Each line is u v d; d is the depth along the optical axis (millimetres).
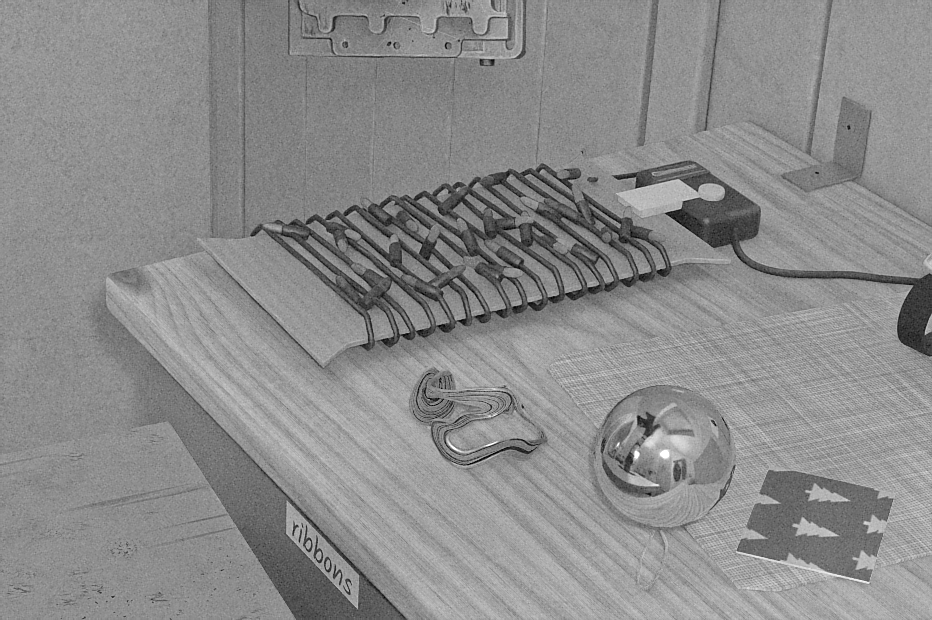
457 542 994
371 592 1031
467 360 1138
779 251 1266
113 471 1017
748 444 1078
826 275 1236
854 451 1077
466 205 1237
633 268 1193
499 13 809
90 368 2237
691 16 1444
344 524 1010
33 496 996
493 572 976
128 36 2086
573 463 1057
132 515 987
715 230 1254
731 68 1445
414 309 1146
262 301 1146
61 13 2035
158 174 2176
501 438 1074
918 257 1268
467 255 1178
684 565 988
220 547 969
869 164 1351
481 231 1207
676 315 1192
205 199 2222
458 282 1175
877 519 1023
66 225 2143
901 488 1050
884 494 1042
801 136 1400
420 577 970
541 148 1640
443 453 1048
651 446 907
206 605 931
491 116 1690
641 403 919
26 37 2026
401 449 1060
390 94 1819
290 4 844
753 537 1005
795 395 1121
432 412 1077
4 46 2017
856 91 1345
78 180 2127
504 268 1164
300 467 1043
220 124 2122
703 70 1454
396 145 1831
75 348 2216
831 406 1114
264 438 1067
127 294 1184
